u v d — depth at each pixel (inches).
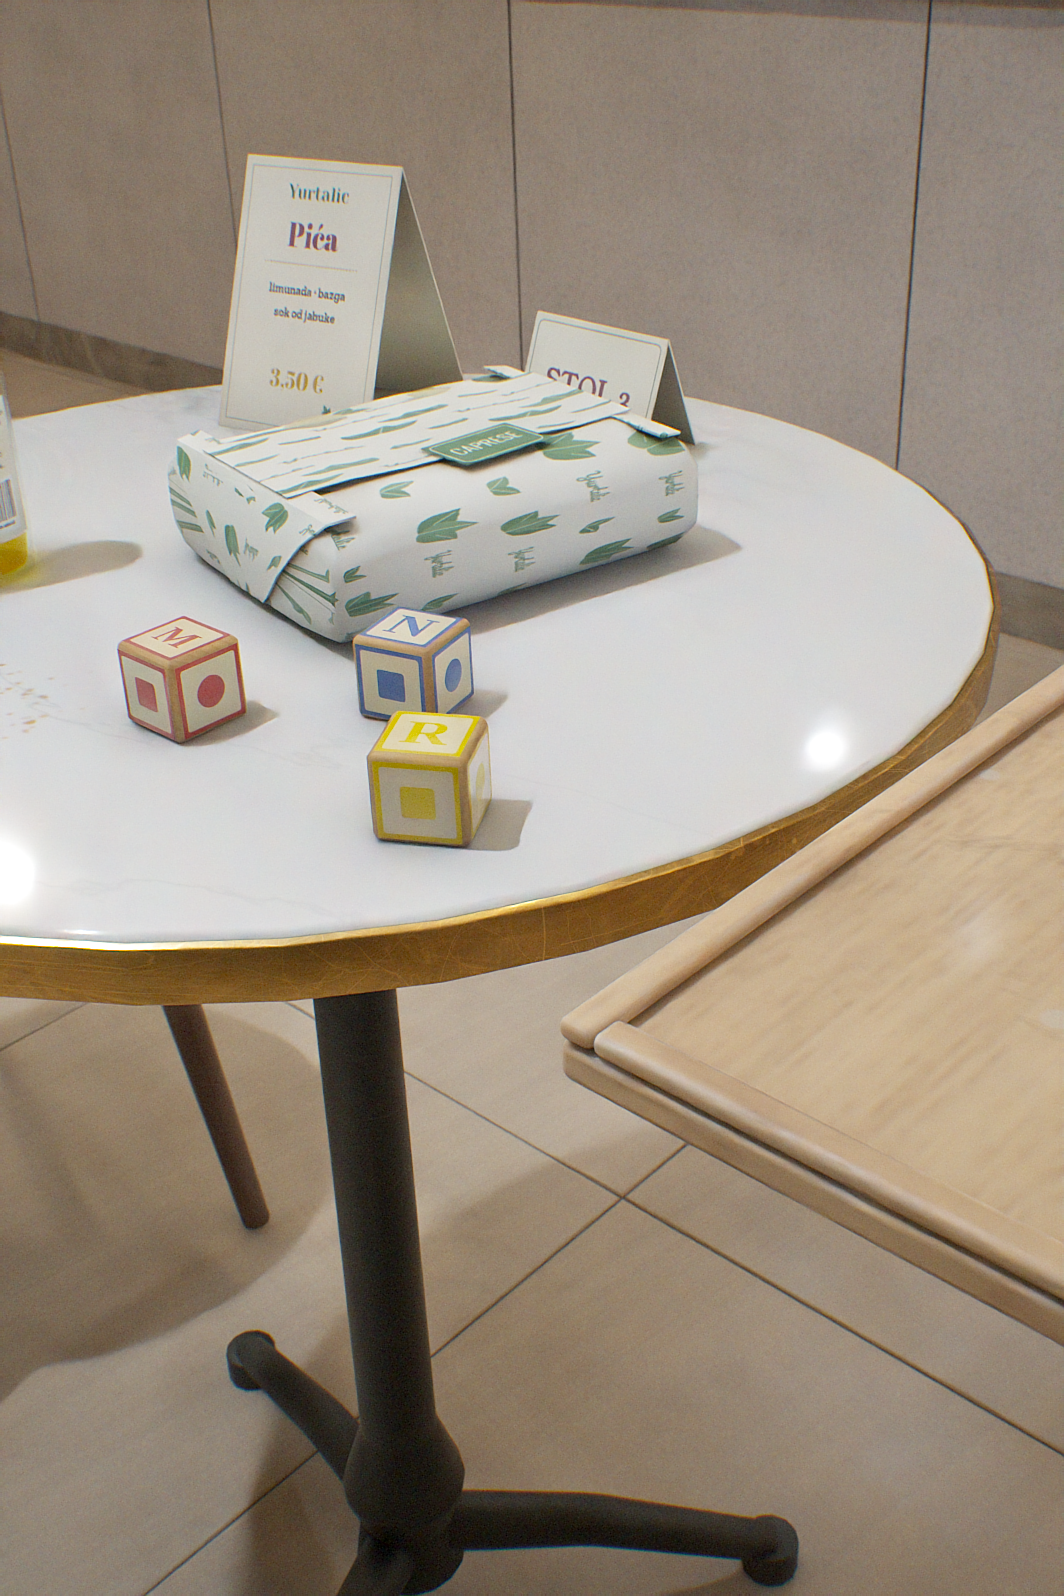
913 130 89.65
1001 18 84.31
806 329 98.72
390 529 27.82
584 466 29.81
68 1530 48.72
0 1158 62.37
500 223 111.16
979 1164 16.61
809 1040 18.34
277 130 121.80
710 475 35.34
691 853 22.84
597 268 107.25
